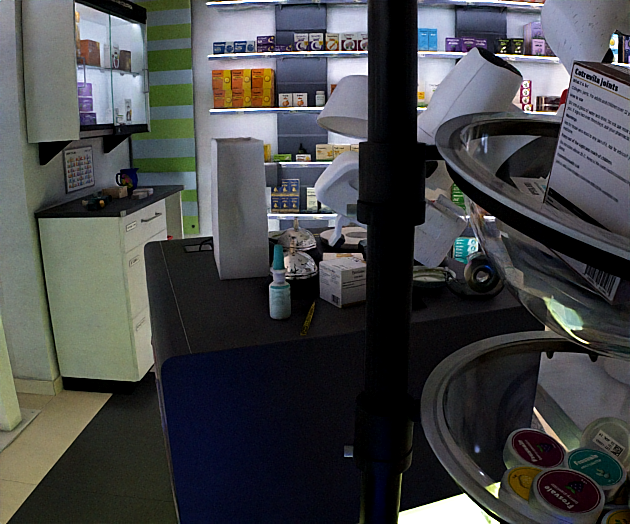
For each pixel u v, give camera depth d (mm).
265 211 967
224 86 3066
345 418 769
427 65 3160
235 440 722
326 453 774
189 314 809
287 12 3068
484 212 3221
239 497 746
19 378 2537
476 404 845
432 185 676
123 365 2518
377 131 399
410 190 400
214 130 3362
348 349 743
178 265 1076
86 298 2444
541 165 657
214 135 3370
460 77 622
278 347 708
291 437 749
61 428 2252
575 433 776
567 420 803
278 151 3286
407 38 378
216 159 928
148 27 3201
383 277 424
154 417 2372
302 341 717
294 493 775
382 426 449
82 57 2209
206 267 1060
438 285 890
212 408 700
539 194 437
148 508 1778
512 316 825
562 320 3257
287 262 879
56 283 2438
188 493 720
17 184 2277
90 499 1806
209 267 1060
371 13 381
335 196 686
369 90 400
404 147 390
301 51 2985
